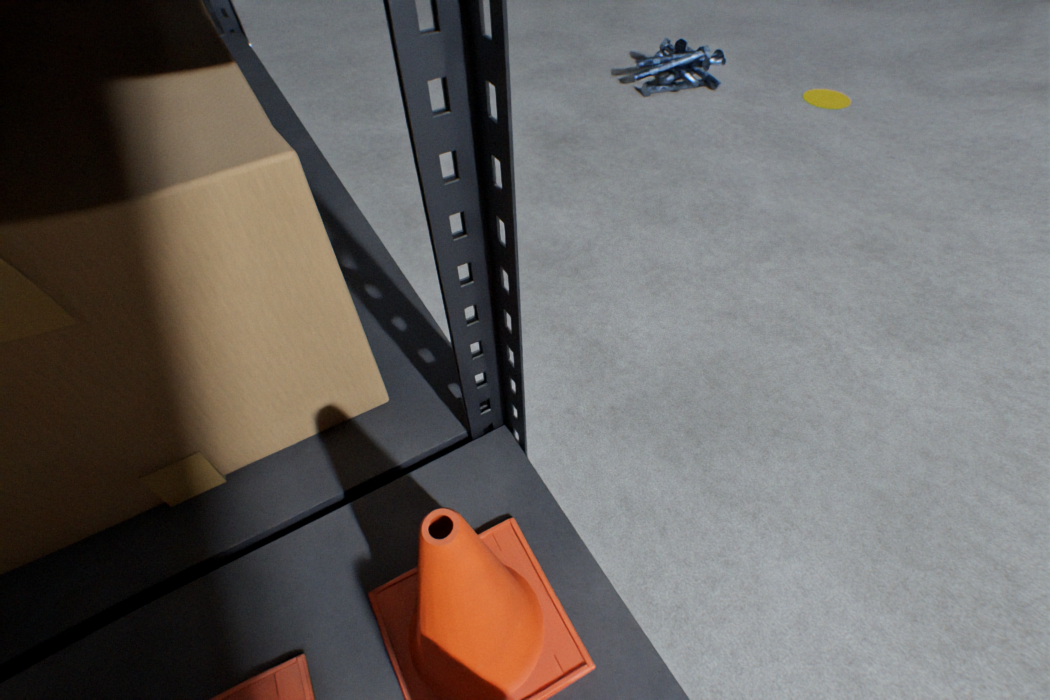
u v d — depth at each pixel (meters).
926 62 1.136
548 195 0.871
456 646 0.313
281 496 0.465
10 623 0.412
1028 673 0.437
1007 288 0.702
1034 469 0.540
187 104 0.375
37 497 0.394
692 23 1.344
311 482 0.473
